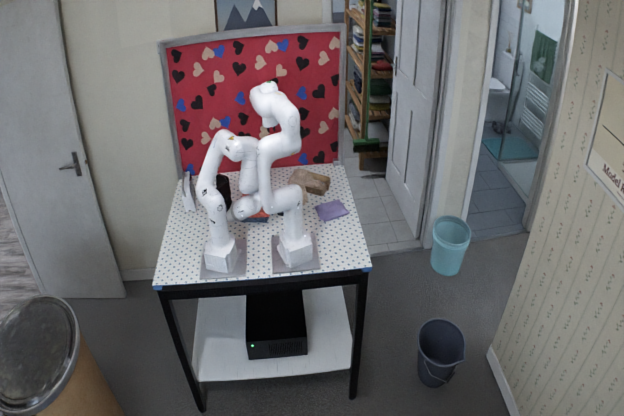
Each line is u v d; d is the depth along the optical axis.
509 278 2.872
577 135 1.431
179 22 2.046
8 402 1.053
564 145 1.532
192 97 1.977
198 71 1.915
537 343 1.798
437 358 2.370
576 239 1.485
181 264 1.674
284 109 1.397
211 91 1.979
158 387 2.202
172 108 1.966
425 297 2.774
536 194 3.108
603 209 1.294
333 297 2.473
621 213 1.184
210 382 2.262
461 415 2.070
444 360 2.335
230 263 1.626
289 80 2.012
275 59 1.947
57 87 1.888
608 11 1.106
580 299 1.455
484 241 3.205
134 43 2.046
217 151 1.577
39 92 1.874
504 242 3.188
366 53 3.429
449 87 2.489
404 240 3.233
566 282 1.563
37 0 1.610
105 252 2.496
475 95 2.559
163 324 2.573
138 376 2.244
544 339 1.735
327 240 1.797
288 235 1.643
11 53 1.710
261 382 2.281
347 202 2.007
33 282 2.762
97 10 1.893
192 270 1.649
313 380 2.298
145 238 2.709
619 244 1.200
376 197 3.675
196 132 2.076
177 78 1.913
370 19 3.214
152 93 2.218
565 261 1.571
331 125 2.168
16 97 1.849
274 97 1.473
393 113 3.480
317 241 1.792
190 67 1.897
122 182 2.463
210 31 2.108
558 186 1.603
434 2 2.402
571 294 1.523
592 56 1.258
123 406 2.069
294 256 1.632
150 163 2.437
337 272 1.654
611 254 1.250
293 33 1.893
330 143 2.221
